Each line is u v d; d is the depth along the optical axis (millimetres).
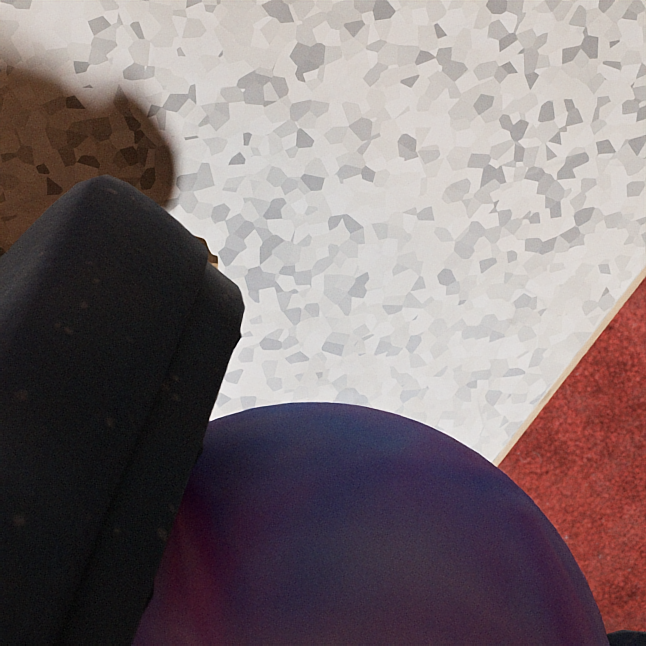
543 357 198
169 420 52
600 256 190
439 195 179
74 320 51
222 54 162
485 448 206
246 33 161
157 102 163
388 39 165
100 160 166
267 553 56
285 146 170
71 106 161
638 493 1238
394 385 196
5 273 56
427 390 197
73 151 165
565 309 194
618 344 1134
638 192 186
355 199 177
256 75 164
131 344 52
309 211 176
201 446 55
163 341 54
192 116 165
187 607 56
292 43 163
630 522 1257
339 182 175
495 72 171
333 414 66
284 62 164
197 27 159
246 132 168
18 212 168
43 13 155
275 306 184
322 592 55
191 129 166
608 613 1322
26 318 50
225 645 54
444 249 184
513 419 204
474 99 172
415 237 182
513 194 182
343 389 194
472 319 192
